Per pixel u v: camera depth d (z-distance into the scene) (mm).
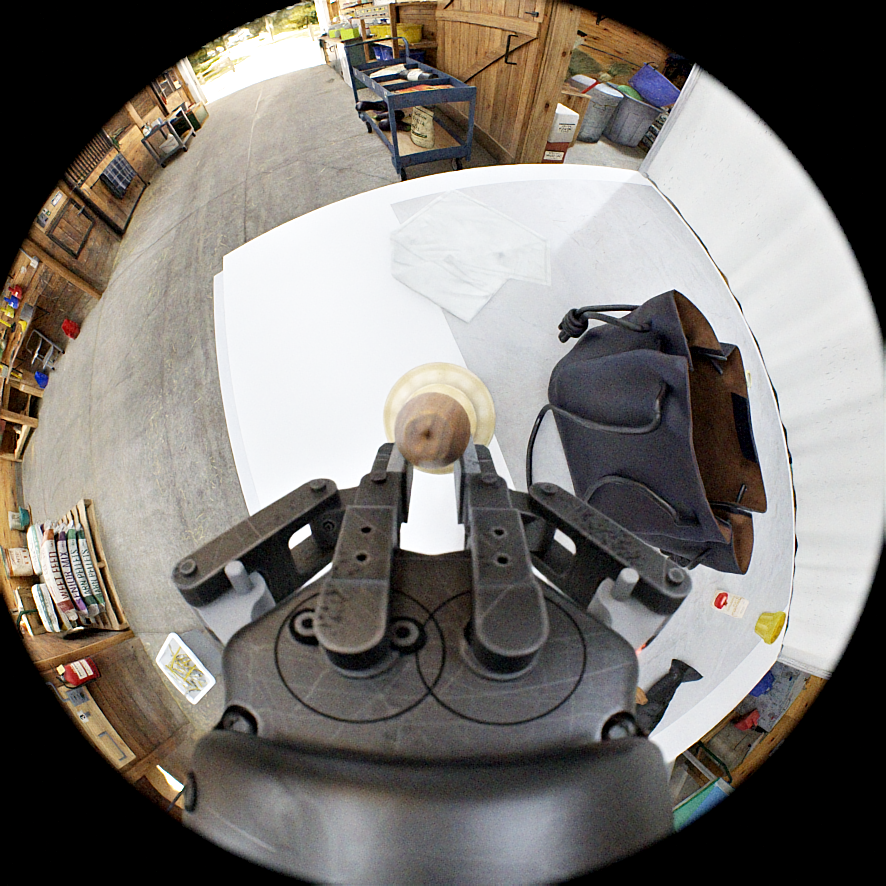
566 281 556
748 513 224
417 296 554
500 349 538
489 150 1516
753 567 476
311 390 535
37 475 1345
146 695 920
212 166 1695
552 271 558
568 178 603
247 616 57
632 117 1232
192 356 1422
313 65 2201
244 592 63
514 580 58
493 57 711
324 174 1576
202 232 1549
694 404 339
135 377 1420
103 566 1220
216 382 1400
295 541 505
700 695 433
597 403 360
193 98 1772
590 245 569
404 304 552
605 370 333
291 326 550
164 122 1079
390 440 235
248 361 544
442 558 73
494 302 549
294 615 53
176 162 1814
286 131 1711
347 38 928
